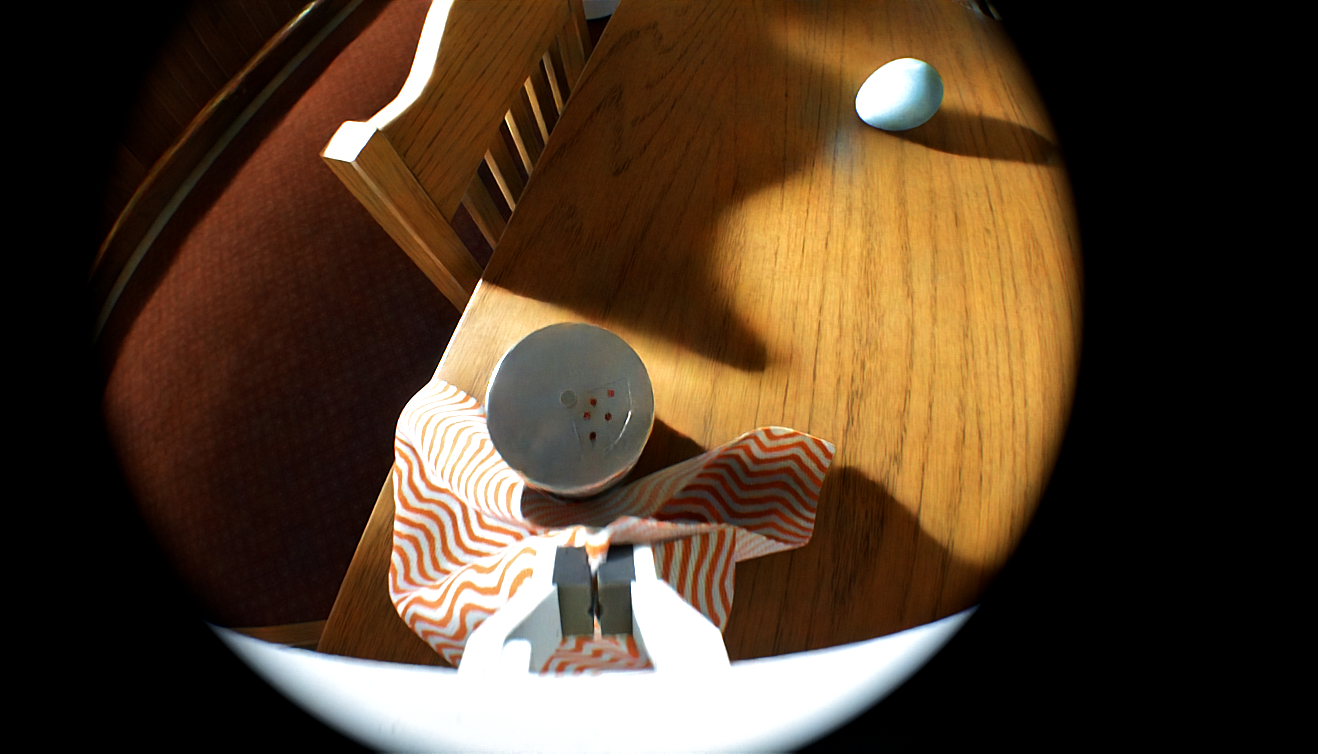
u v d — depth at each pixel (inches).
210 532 35.50
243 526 35.80
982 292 11.14
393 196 10.60
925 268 11.60
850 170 13.36
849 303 11.27
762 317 11.25
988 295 11.08
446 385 10.35
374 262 48.31
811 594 8.31
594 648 5.60
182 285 48.84
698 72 15.91
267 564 34.26
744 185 13.28
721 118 14.69
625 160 14.04
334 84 64.80
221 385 42.39
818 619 8.07
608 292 11.86
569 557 4.30
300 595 33.08
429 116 11.35
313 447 39.07
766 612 8.23
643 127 14.69
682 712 2.32
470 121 13.05
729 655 7.92
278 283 47.89
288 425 40.14
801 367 10.57
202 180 57.41
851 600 8.16
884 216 12.48
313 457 38.63
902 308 11.10
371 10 75.02
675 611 3.49
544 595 3.79
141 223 52.39
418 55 11.37
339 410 40.65
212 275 49.17
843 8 17.78
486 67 13.23
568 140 14.61
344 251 49.32
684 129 14.54
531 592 3.83
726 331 11.13
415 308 45.28
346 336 44.24
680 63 16.21
